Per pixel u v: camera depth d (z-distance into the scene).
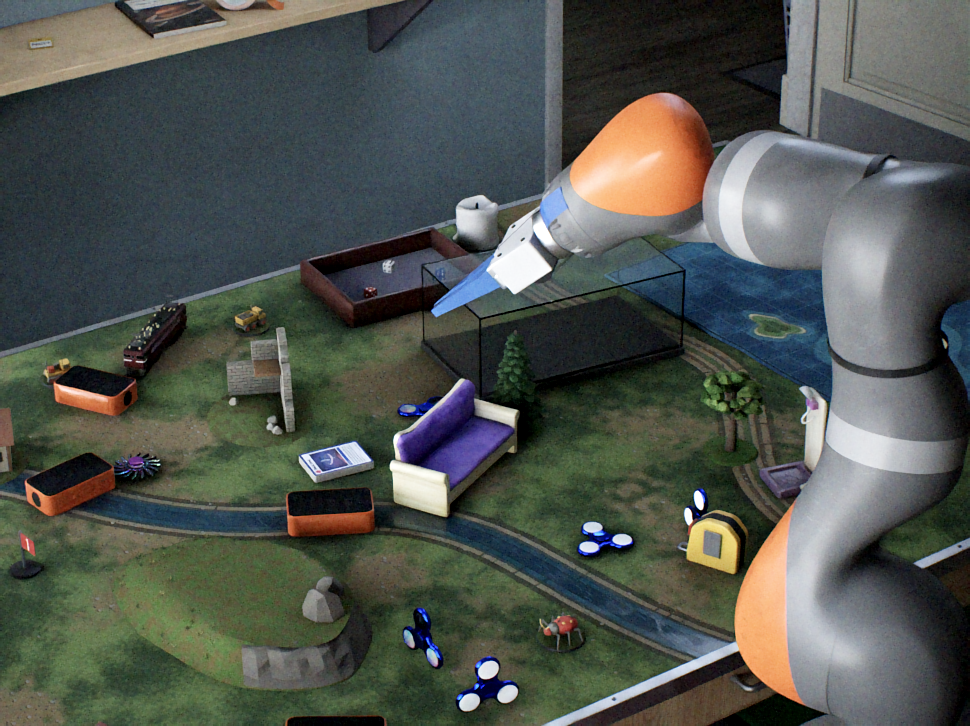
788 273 3.325
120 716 2.405
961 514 2.686
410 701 2.404
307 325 3.251
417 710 2.389
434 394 3.039
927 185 1.849
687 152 2.158
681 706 2.512
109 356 3.192
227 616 2.497
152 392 3.085
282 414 3.001
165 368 3.149
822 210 1.992
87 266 4.959
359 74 5.135
